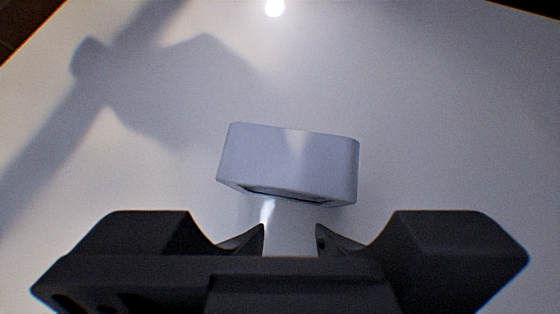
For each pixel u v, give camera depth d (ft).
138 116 0.963
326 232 0.383
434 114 0.935
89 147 0.923
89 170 0.891
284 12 1.133
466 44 1.045
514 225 0.792
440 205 0.819
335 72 1.012
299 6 1.144
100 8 1.170
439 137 0.903
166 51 1.071
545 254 0.761
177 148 0.913
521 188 0.832
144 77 1.026
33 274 0.776
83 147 0.923
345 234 0.795
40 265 0.785
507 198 0.822
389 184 0.847
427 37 1.063
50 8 1.532
